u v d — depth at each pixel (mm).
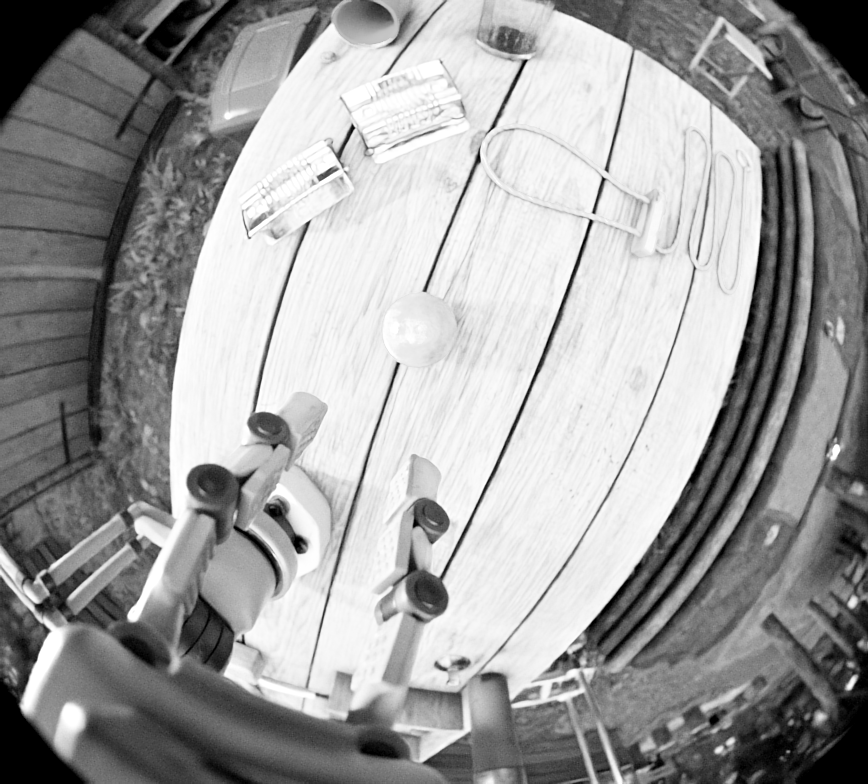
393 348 253
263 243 274
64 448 773
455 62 225
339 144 252
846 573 2166
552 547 357
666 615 954
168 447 1104
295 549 286
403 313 241
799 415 691
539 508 343
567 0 600
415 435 321
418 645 54
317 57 214
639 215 269
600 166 258
